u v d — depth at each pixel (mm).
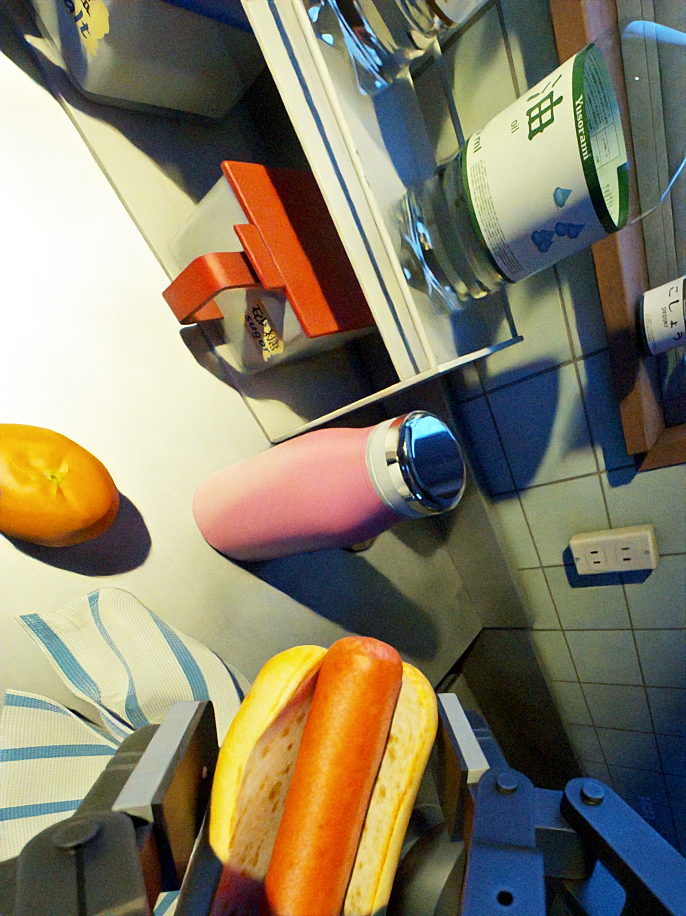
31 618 256
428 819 553
